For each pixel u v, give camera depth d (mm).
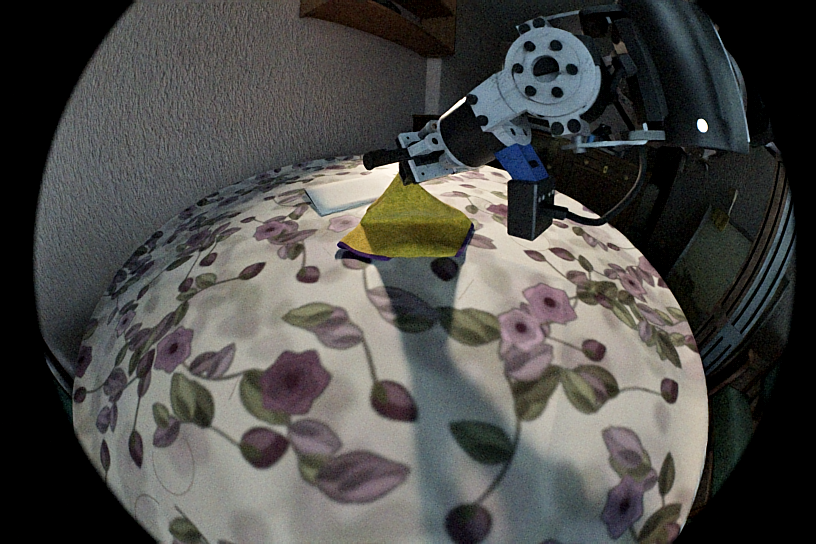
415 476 93
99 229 167
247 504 54
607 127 1447
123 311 133
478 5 1457
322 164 702
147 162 274
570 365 151
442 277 243
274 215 365
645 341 156
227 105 436
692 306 736
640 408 100
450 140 152
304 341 168
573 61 59
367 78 901
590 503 54
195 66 265
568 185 970
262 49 420
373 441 111
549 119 92
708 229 673
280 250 274
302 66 591
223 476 63
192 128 368
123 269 190
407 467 98
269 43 425
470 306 210
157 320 146
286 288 217
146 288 180
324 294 215
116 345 91
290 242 291
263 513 53
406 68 1107
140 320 136
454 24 916
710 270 614
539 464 91
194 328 155
